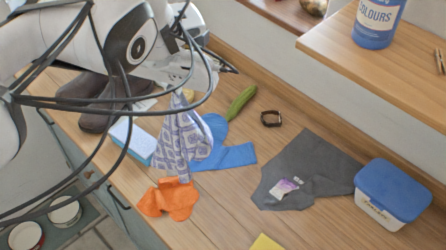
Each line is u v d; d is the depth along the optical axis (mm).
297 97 1333
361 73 813
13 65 530
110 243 2043
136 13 547
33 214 431
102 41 525
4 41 510
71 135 1327
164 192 1173
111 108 513
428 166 1108
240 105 1349
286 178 1197
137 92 1377
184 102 888
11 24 529
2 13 1491
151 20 568
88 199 2205
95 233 2080
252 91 1391
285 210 1133
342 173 1204
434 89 780
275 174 1207
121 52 537
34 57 571
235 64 1502
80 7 545
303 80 1295
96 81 1380
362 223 1105
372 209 1083
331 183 1178
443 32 870
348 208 1134
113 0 532
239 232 1097
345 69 825
